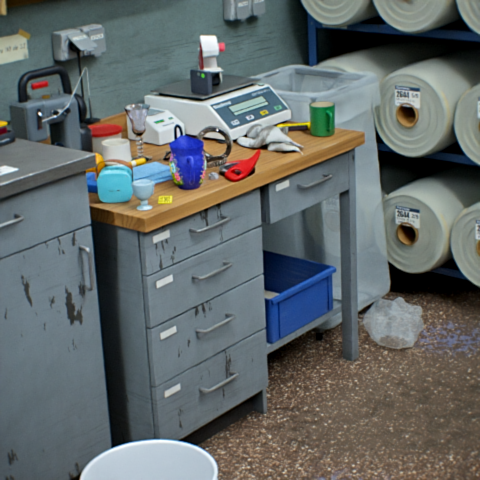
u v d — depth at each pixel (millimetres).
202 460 2722
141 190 3062
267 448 3459
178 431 3317
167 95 3816
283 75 4317
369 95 4286
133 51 3885
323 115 3682
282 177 3490
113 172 3138
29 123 3310
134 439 3325
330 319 4202
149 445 2775
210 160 3473
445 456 3369
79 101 3430
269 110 3827
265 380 3601
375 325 4254
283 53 4506
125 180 3138
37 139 3338
